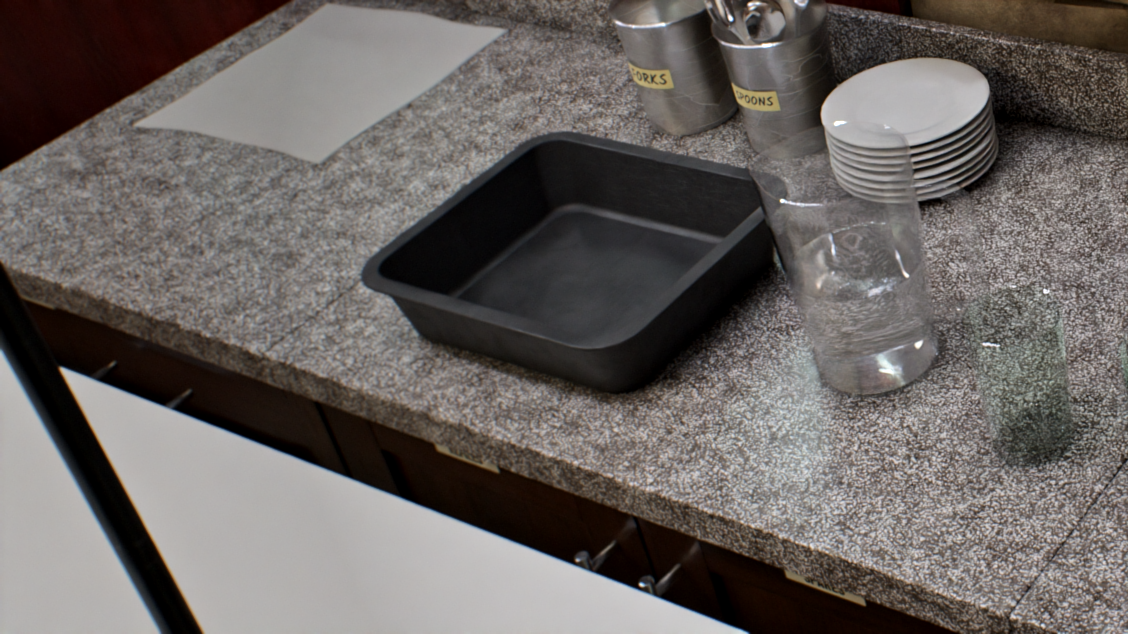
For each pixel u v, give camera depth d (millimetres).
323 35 2266
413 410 1618
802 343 1618
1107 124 1825
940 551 1381
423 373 1655
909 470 1461
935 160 1743
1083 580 1337
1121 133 1822
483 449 1590
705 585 1583
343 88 2140
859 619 1484
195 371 1905
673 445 1525
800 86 1834
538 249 1793
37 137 3155
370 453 1780
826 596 1491
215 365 1853
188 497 1549
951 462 1462
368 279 1654
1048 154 1822
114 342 1972
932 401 1528
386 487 1803
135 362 1972
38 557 1510
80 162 2075
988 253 1695
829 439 1505
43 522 1547
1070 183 1774
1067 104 1838
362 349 1698
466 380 1638
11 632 1439
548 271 1758
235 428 1931
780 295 1683
